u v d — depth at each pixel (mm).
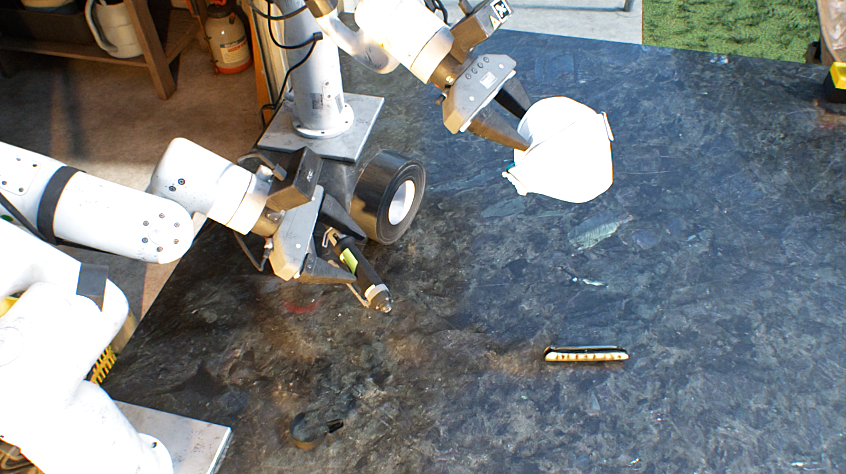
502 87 838
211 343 953
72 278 622
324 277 830
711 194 1151
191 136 2729
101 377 1861
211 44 2948
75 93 2962
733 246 1066
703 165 1204
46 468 653
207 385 905
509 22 3330
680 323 963
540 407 874
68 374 596
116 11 2678
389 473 815
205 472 808
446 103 812
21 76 3068
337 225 893
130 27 2732
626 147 1243
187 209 789
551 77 1408
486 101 829
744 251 1058
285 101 1290
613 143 1252
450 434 850
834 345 932
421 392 893
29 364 568
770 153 1225
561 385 896
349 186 1180
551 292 1007
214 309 995
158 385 906
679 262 1044
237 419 869
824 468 809
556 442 840
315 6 852
